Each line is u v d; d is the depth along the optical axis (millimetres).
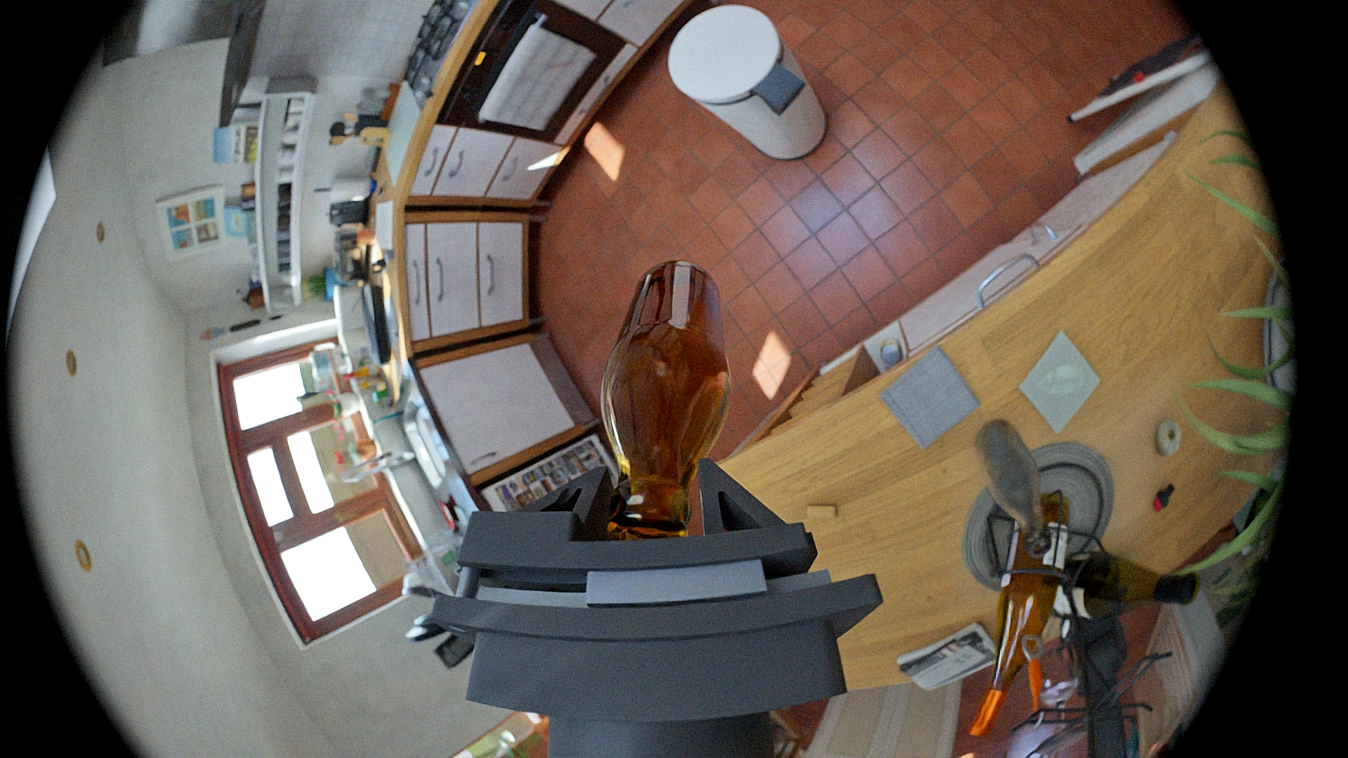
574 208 1854
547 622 66
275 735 400
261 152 800
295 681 748
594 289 1903
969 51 628
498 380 1794
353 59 870
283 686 676
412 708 1070
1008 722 807
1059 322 268
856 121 996
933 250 981
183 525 615
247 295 1309
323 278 1771
